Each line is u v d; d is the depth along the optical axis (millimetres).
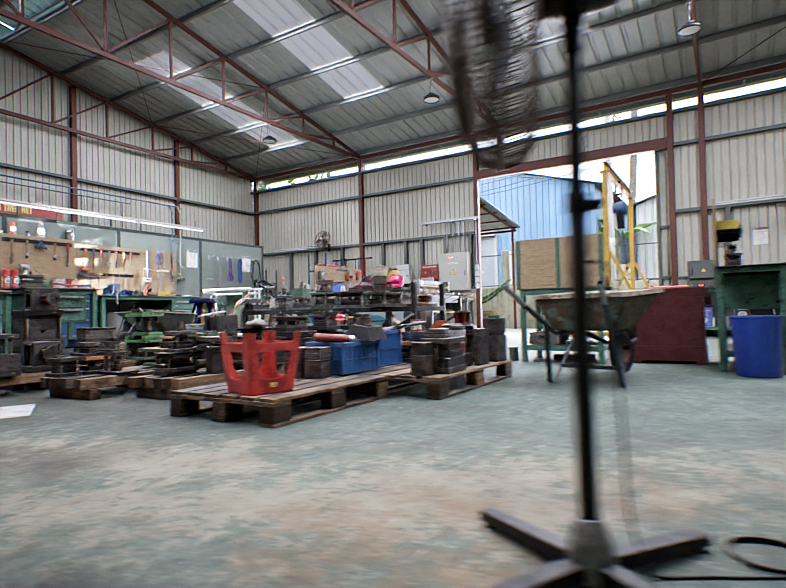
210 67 10667
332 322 4755
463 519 1378
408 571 1112
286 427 2538
